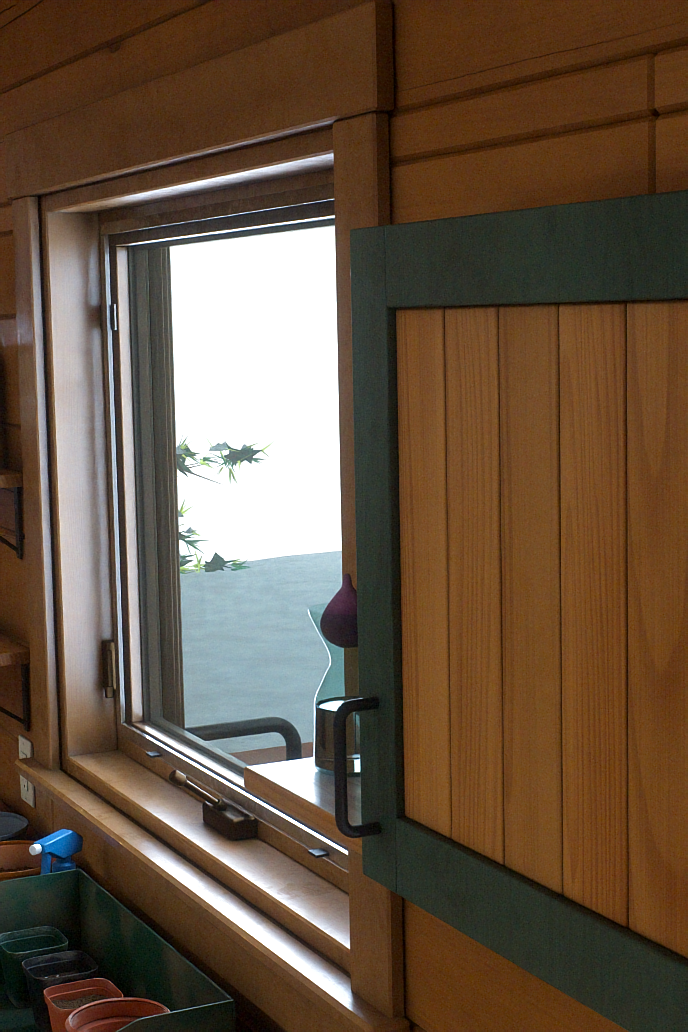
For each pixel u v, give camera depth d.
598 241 1.074
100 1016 2.181
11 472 2.998
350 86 1.778
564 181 1.494
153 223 2.582
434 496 1.292
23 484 2.935
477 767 1.262
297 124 1.894
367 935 1.885
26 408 2.890
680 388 1.023
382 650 1.367
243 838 2.408
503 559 1.211
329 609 1.667
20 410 2.922
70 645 2.878
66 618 2.870
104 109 2.439
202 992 2.171
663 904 1.072
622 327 1.070
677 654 1.043
